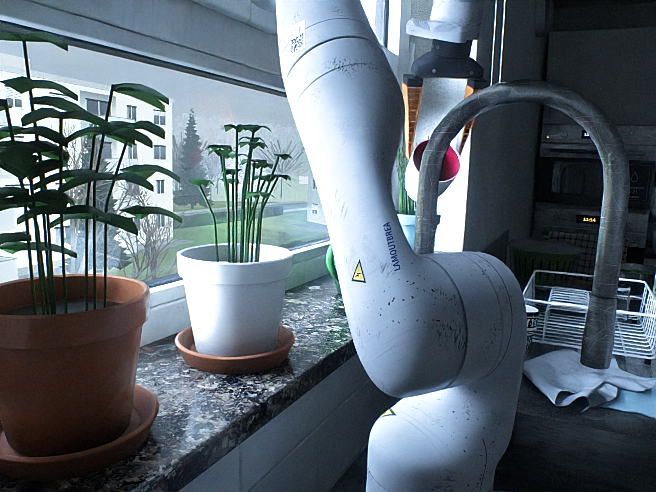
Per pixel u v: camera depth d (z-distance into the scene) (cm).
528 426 83.7
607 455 78.5
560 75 276.9
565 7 321.9
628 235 271.9
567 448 81.1
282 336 56.1
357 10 42.6
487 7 123.9
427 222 65.0
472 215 131.1
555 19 326.4
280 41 43.0
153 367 49.6
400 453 33.4
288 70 41.5
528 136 241.7
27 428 31.2
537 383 93.0
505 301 31.9
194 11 57.3
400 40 113.1
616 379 94.5
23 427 31.2
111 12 47.4
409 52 118.8
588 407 83.1
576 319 132.6
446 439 33.6
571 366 102.4
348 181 35.0
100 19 46.5
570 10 321.7
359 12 42.6
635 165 266.1
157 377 47.3
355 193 34.3
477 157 129.6
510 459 85.3
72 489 30.4
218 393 44.6
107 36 47.7
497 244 173.6
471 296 30.8
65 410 31.2
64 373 30.5
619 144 54.4
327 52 39.0
